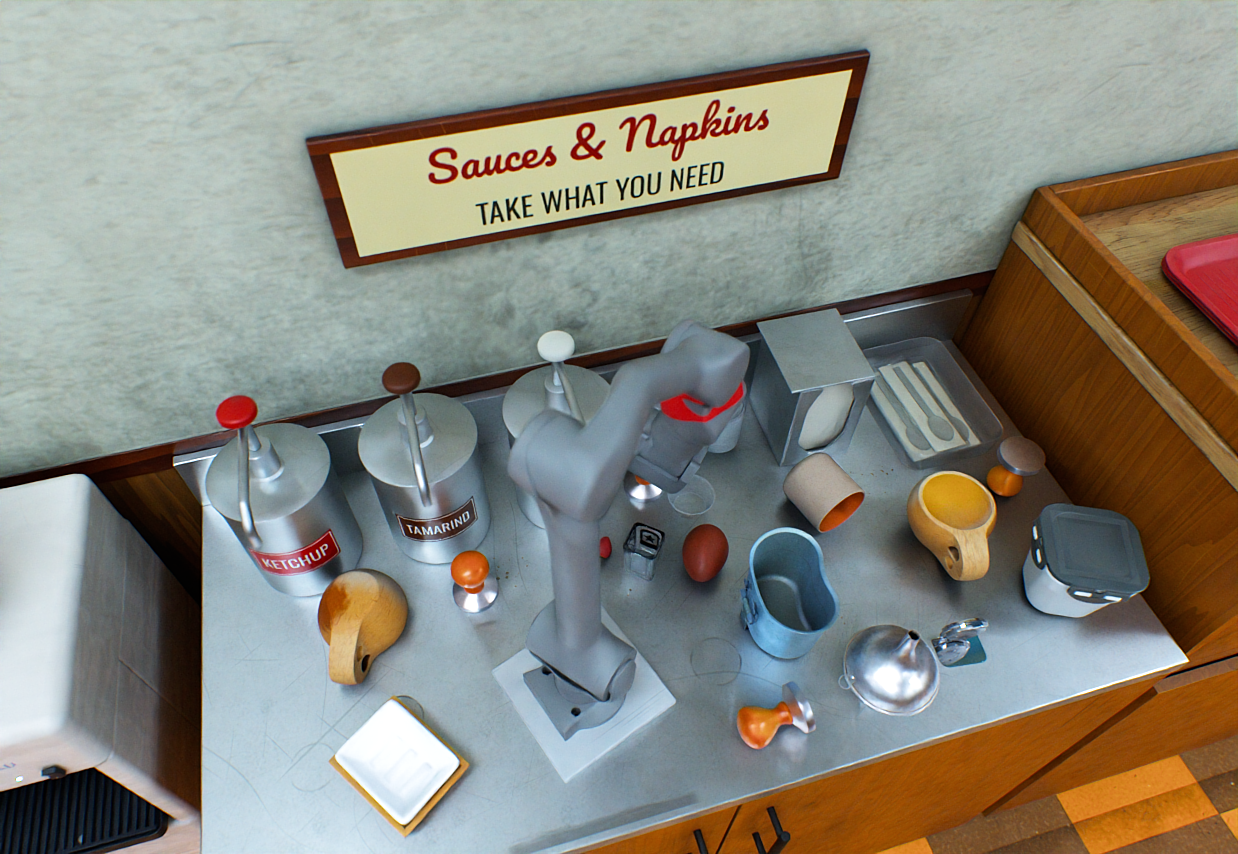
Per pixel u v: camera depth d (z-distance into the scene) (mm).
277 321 995
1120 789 1809
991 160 1112
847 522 1165
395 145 847
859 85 945
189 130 795
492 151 882
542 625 917
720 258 1114
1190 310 1102
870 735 989
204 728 996
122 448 1082
